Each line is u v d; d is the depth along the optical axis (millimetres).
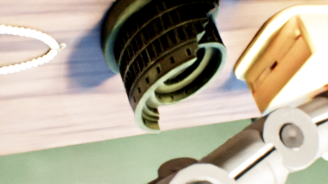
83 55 381
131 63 337
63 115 446
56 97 418
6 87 386
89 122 471
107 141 747
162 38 322
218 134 811
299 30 406
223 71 467
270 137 149
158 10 328
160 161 761
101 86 425
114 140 751
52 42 352
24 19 330
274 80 437
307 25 406
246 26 416
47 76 390
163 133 781
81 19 347
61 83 403
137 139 763
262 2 395
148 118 371
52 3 325
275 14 414
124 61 348
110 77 418
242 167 143
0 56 353
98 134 496
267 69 443
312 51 395
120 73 363
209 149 795
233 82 491
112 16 344
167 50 316
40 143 476
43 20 336
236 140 150
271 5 402
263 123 150
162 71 314
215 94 501
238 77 473
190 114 521
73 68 391
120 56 352
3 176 681
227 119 560
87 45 373
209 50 352
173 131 787
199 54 363
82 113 453
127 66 344
